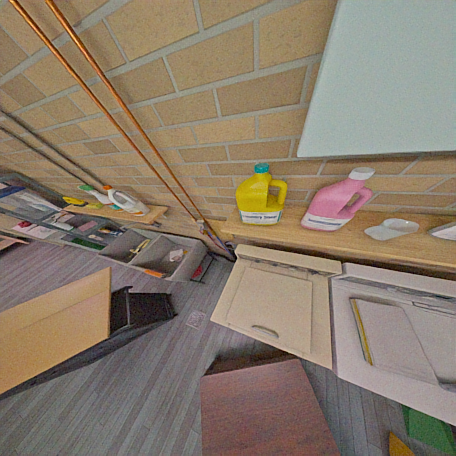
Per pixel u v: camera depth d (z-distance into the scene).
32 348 0.826
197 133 0.401
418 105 0.103
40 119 0.518
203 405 0.850
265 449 0.715
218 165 0.489
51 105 0.449
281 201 0.417
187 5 0.215
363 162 0.352
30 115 0.513
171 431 1.013
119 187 0.862
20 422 1.162
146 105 0.368
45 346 0.823
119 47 0.279
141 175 0.676
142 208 0.806
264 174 0.332
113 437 1.034
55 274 2.341
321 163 0.383
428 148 0.124
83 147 0.600
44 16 0.268
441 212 0.421
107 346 1.062
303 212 0.534
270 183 0.359
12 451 1.059
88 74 0.339
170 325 1.516
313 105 0.119
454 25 0.075
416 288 0.614
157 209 0.866
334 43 0.089
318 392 1.038
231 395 0.862
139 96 0.353
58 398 1.233
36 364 0.764
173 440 0.984
